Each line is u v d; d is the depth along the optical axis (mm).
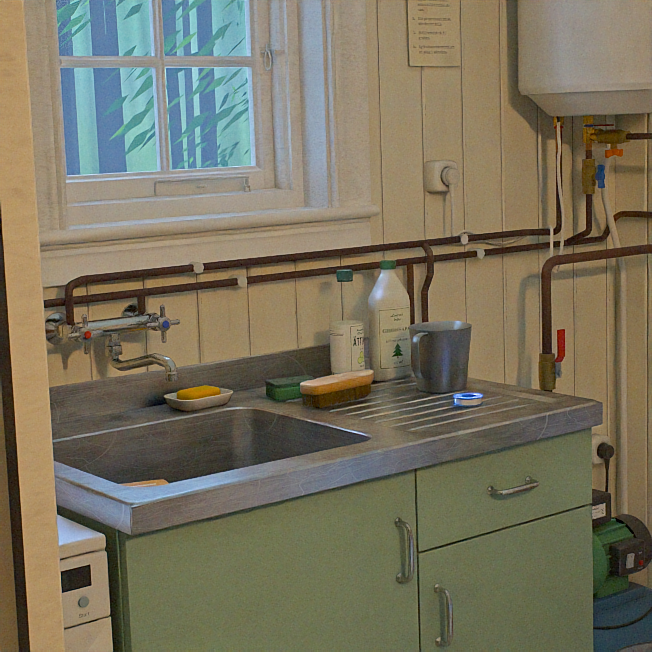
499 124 3186
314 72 2888
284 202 2937
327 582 2247
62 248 2522
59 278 2522
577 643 2639
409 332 2760
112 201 2708
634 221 3413
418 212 3059
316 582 2233
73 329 2475
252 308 2810
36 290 614
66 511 2142
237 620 2143
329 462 2194
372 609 2312
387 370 2863
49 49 2473
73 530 2036
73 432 2469
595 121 3383
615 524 3288
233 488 2084
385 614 2331
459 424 2426
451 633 2381
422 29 3005
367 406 2637
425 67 3032
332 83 2861
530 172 3262
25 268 610
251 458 2646
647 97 2985
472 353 3201
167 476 2556
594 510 3199
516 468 2493
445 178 3027
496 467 2461
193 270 2672
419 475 2349
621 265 3385
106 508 2036
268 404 2655
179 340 2711
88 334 2456
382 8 2943
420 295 3086
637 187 3394
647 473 3479
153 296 2665
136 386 2644
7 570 632
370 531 2293
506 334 3264
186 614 2084
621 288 3406
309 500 2208
